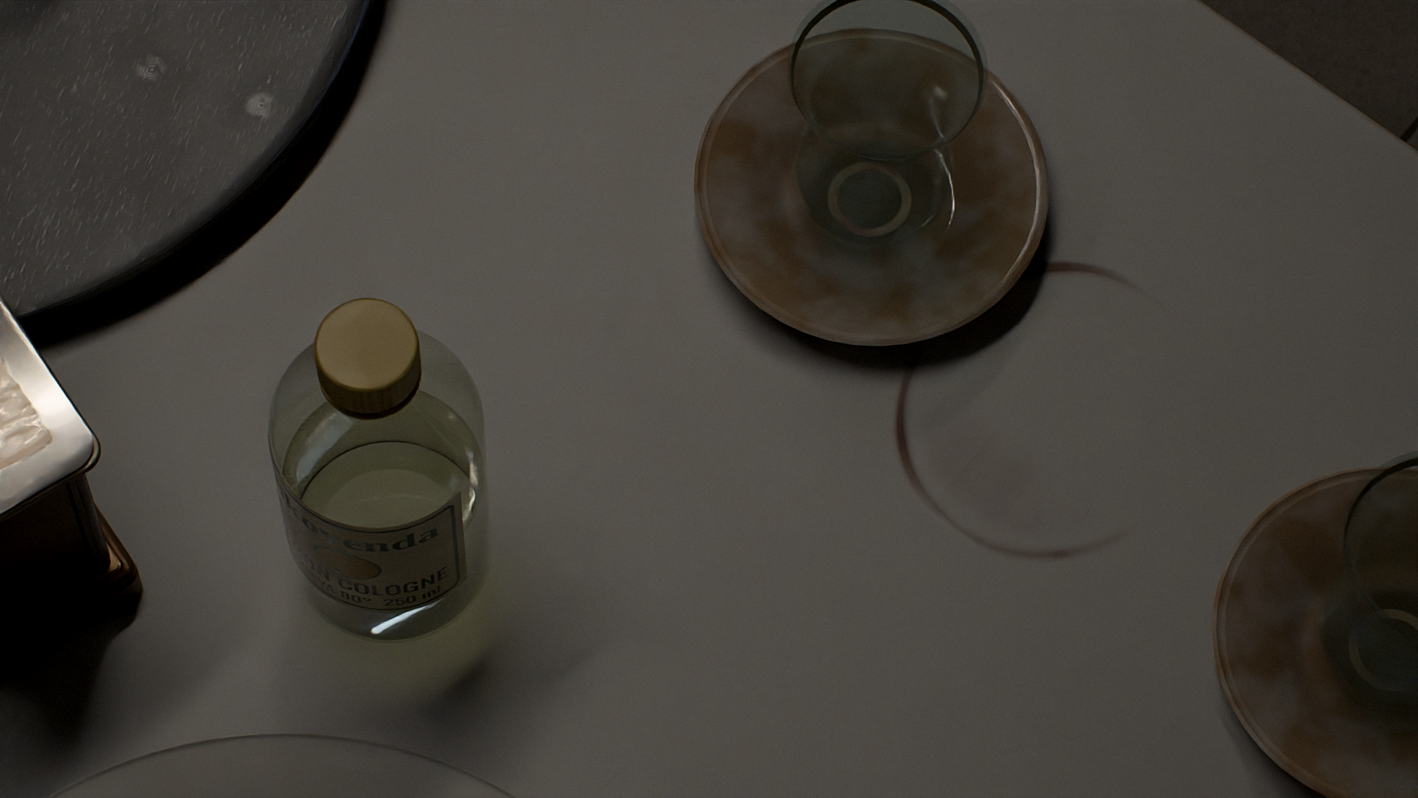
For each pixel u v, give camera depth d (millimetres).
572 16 1392
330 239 1358
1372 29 2233
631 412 1338
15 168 1361
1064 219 1367
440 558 1246
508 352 1345
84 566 1280
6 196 1357
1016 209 1354
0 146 1364
